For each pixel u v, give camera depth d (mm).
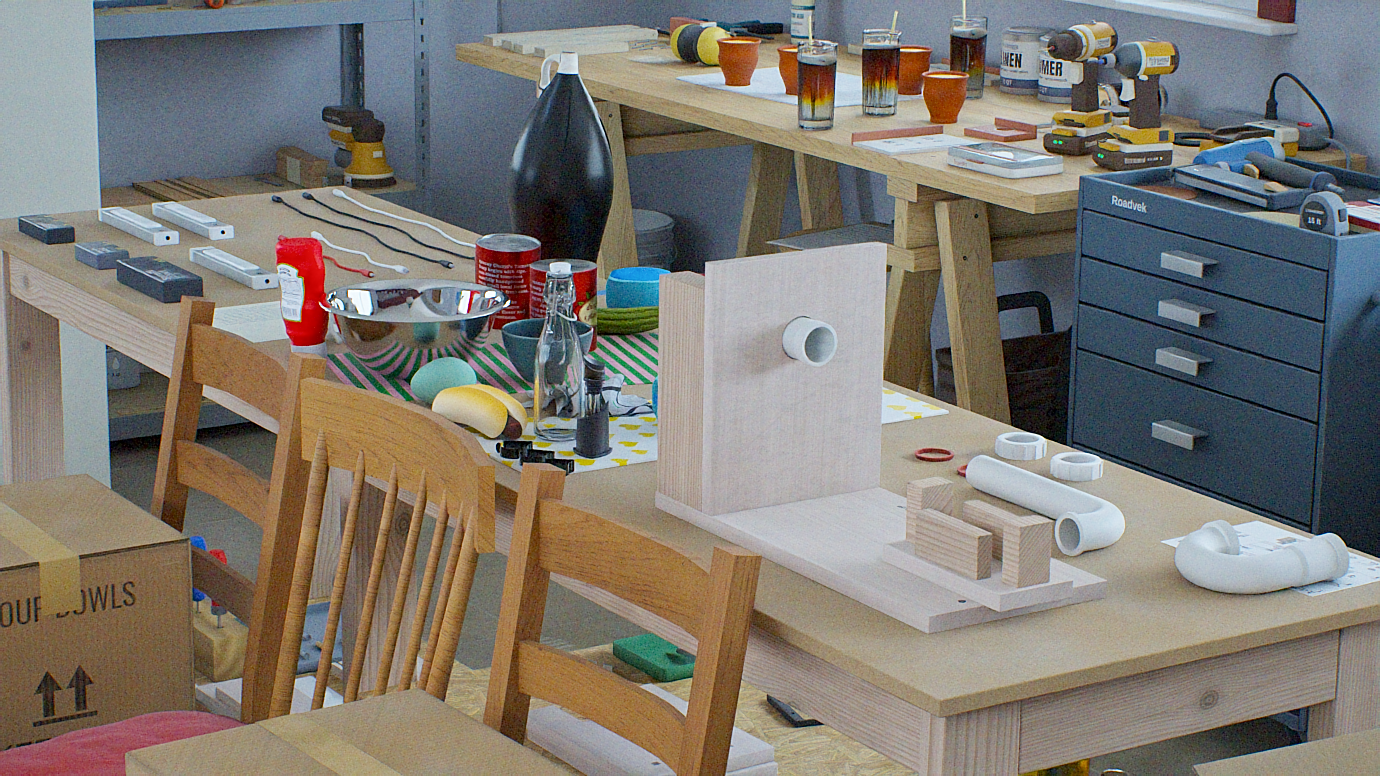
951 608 2921
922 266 5445
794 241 5928
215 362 3853
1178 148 5559
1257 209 4901
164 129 6908
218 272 4419
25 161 5880
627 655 3954
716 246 7439
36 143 5884
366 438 3483
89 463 6089
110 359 6817
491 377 3838
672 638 3186
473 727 3003
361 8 6708
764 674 3044
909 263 5444
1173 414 4927
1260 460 4768
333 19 6677
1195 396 4877
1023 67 6143
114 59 6807
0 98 5826
